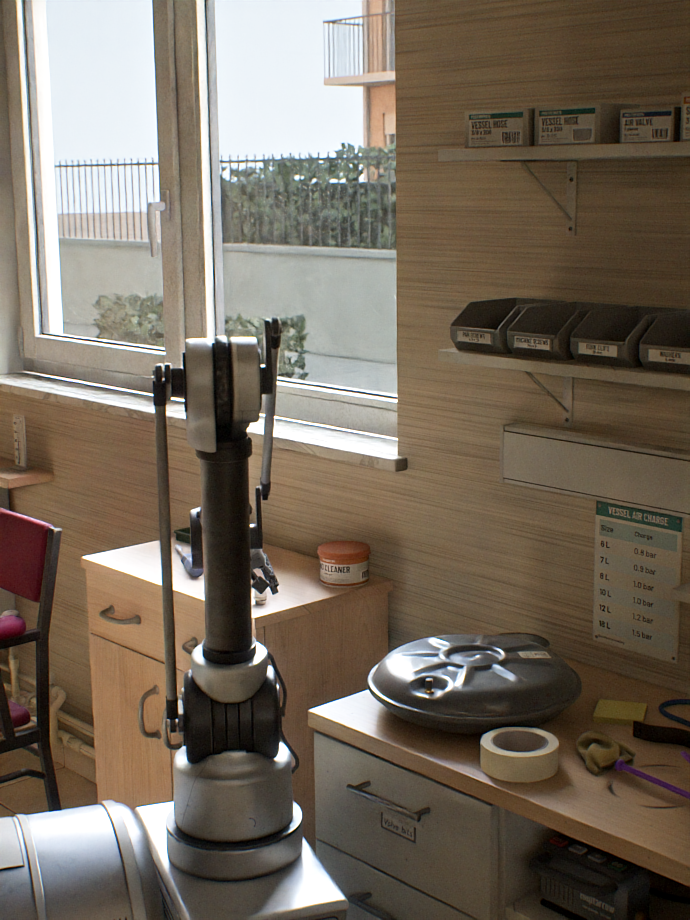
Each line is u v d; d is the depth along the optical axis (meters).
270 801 2.017
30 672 4.000
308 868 2.038
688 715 2.219
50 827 1.997
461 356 2.290
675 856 1.762
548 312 2.283
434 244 2.597
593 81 2.284
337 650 2.735
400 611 2.807
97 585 2.988
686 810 1.889
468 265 2.542
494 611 2.615
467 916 2.056
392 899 2.176
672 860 1.757
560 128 2.134
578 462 2.366
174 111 3.302
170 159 3.325
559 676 2.181
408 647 2.307
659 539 2.309
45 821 2.018
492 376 2.537
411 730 2.173
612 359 2.092
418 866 2.120
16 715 3.064
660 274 2.240
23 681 4.039
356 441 2.894
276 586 2.571
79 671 3.792
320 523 2.953
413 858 2.126
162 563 1.888
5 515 3.165
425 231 2.610
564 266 2.381
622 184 2.270
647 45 2.199
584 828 1.858
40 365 3.947
